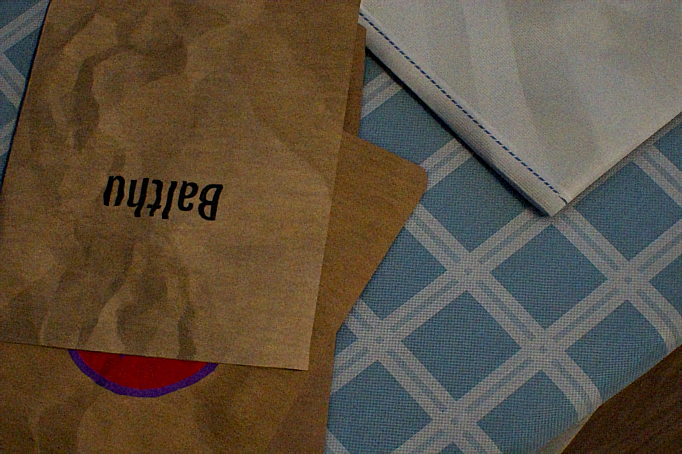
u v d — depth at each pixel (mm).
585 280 650
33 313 662
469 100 688
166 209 678
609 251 655
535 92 687
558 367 635
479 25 705
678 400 1562
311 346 646
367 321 651
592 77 687
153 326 655
